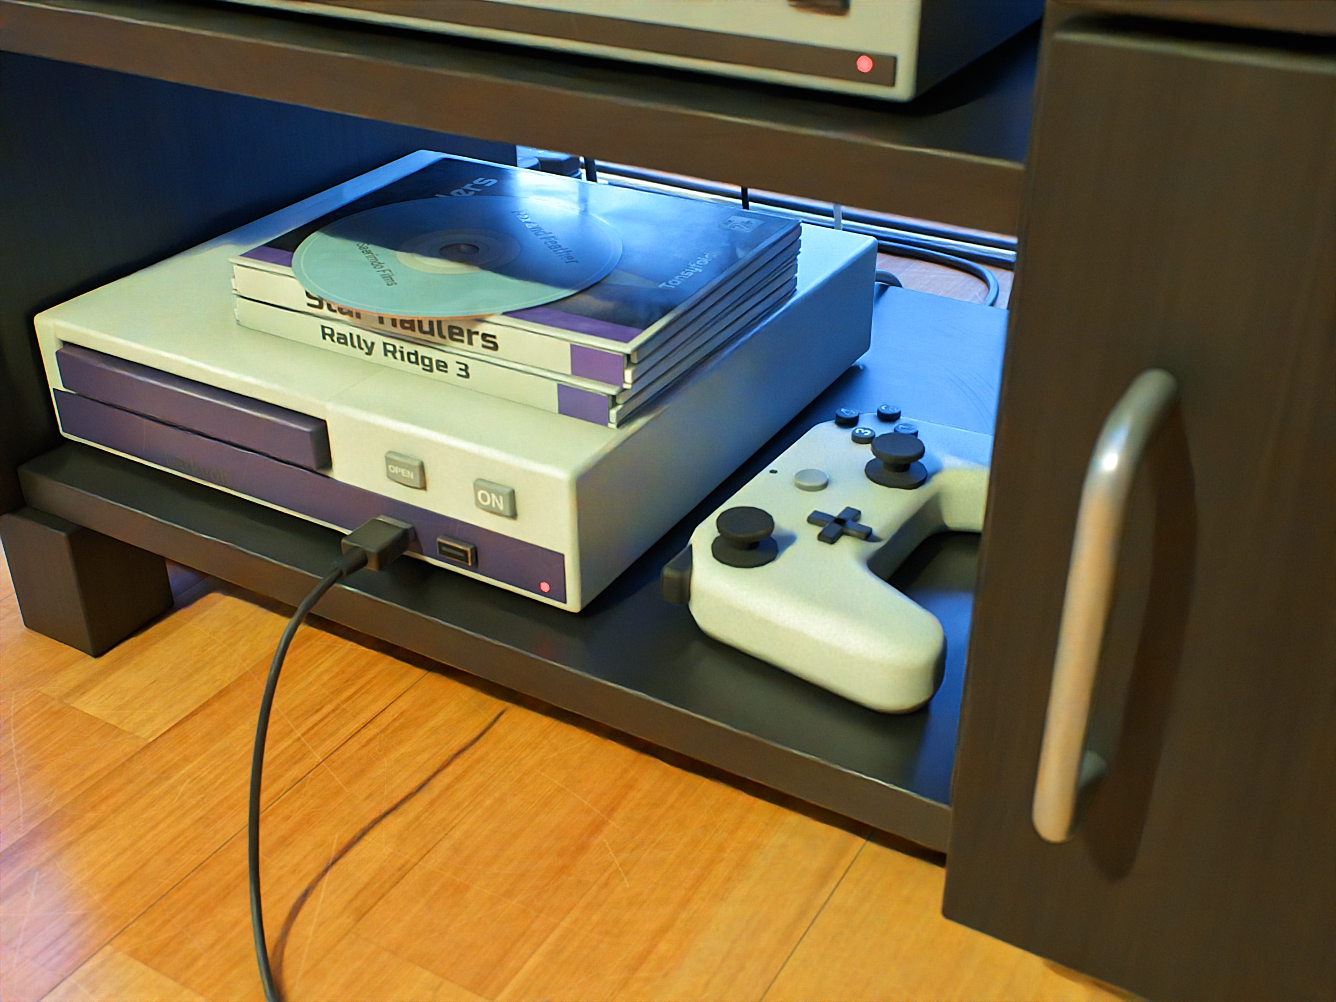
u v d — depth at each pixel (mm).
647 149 382
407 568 529
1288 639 318
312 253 549
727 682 472
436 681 600
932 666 447
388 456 503
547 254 547
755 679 473
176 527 555
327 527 552
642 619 501
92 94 580
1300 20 264
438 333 515
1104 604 299
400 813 534
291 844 521
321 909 495
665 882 505
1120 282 301
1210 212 286
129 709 585
